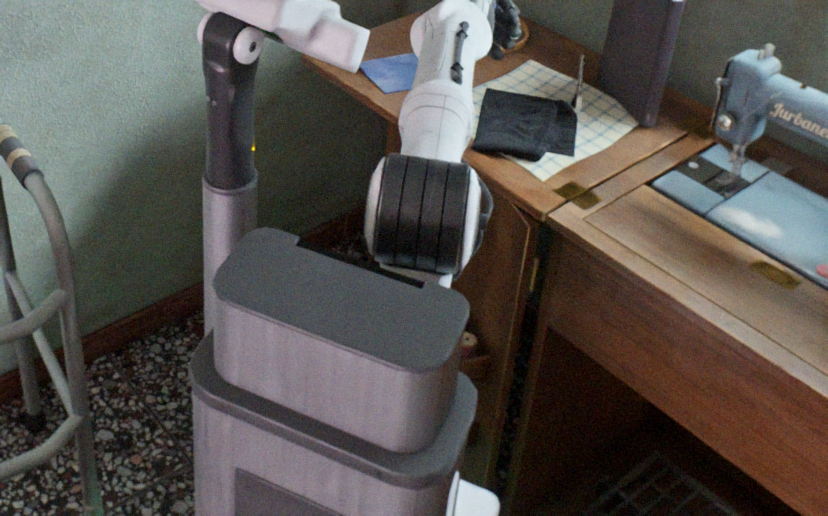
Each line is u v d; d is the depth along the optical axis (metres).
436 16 1.296
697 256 1.353
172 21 1.978
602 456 1.872
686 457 1.871
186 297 2.282
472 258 1.656
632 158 1.556
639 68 1.630
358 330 0.772
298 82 2.254
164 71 2.013
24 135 1.870
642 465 1.772
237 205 0.946
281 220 2.395
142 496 1.883
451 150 0.987
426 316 0.786
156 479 1.917
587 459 1.833
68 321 1.352
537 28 1.936
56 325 2.094
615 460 1.866
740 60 1.394
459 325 0.778
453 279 0.988
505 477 1.925
